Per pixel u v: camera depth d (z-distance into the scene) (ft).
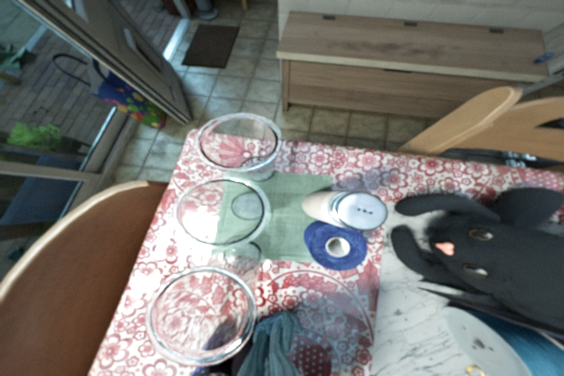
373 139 3.340
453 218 0.501
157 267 0.585
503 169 0.641
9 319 0.484
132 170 3.287
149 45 3.069
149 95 2.531
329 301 0.556
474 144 0.957
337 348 0.524
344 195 0.302
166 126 3.510
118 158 3.308
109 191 0.550
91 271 0.665
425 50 2.025
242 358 0.438
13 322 0.492
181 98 3.420
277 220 0.617
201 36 4.057
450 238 0.447
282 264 0.586
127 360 0.523
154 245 0.590
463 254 0.408
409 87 2.425
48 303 0.560
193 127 3.491
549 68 2.107
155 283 0.578
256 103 3.604
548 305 0.297
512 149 0.967
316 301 0.557
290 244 0.598
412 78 2.260
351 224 0.271
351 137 3.373
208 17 4.154
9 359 0.487
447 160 0.654
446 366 0.505
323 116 3.491
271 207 0.628
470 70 1.957
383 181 0.651
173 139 3.432
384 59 2.005
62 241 0.531
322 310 0.550
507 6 1.921
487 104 0.646
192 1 4.175
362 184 0.649
